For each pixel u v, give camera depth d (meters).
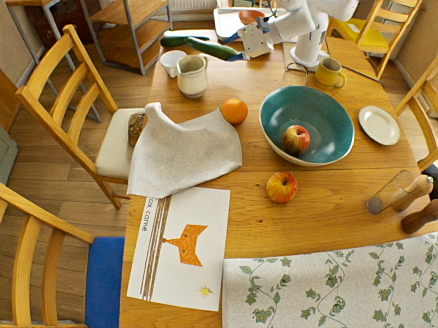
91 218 1.344
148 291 0.508
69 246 1.246
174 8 2.257
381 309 0.460
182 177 0.661
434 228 0.568
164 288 0.514
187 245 0.568
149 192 0.635
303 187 0.649
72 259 1.208
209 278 0.528
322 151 0.690
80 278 1.156
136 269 0.534
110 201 1.288
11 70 1.806
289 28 0.649
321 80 0.817
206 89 0.833
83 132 1.669
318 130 0.733
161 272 0.533
